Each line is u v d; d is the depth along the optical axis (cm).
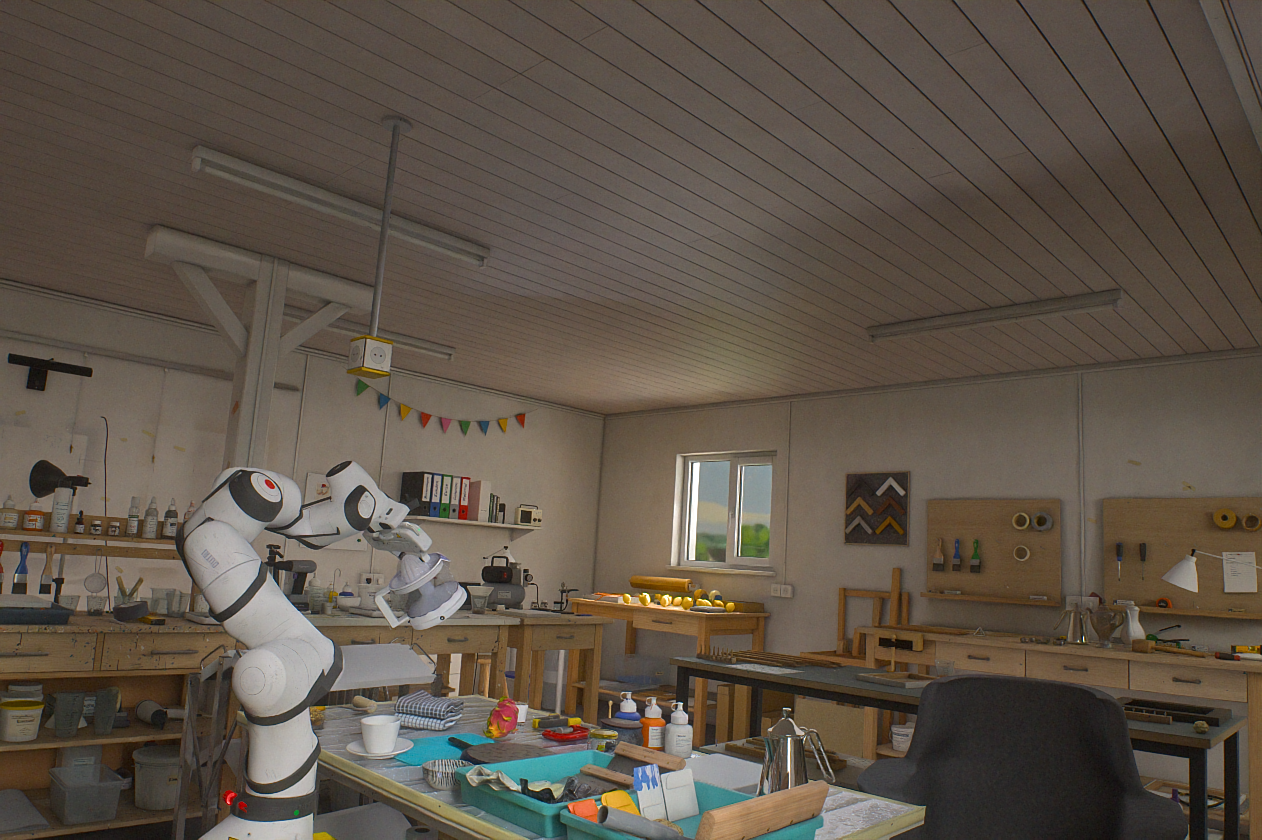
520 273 402.2
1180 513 451.9
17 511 321.8
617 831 132.4
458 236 358.8
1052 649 415.9
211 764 253.5
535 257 379.0
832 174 281.2
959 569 528.8
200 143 284.3
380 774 178.5
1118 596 467.1
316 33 218.4
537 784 171.6
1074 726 224.0
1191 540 446.3
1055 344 462.4
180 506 517.9
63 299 477.7
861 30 204.2
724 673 351.3
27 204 346.2
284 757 136.1
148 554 360.6
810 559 612.2
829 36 207.4
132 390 502.4
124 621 315.5
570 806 142.9
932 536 548.3
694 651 671.9
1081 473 492.9
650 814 154.2
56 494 332.5
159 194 329.8
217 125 271.1
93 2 208.2
